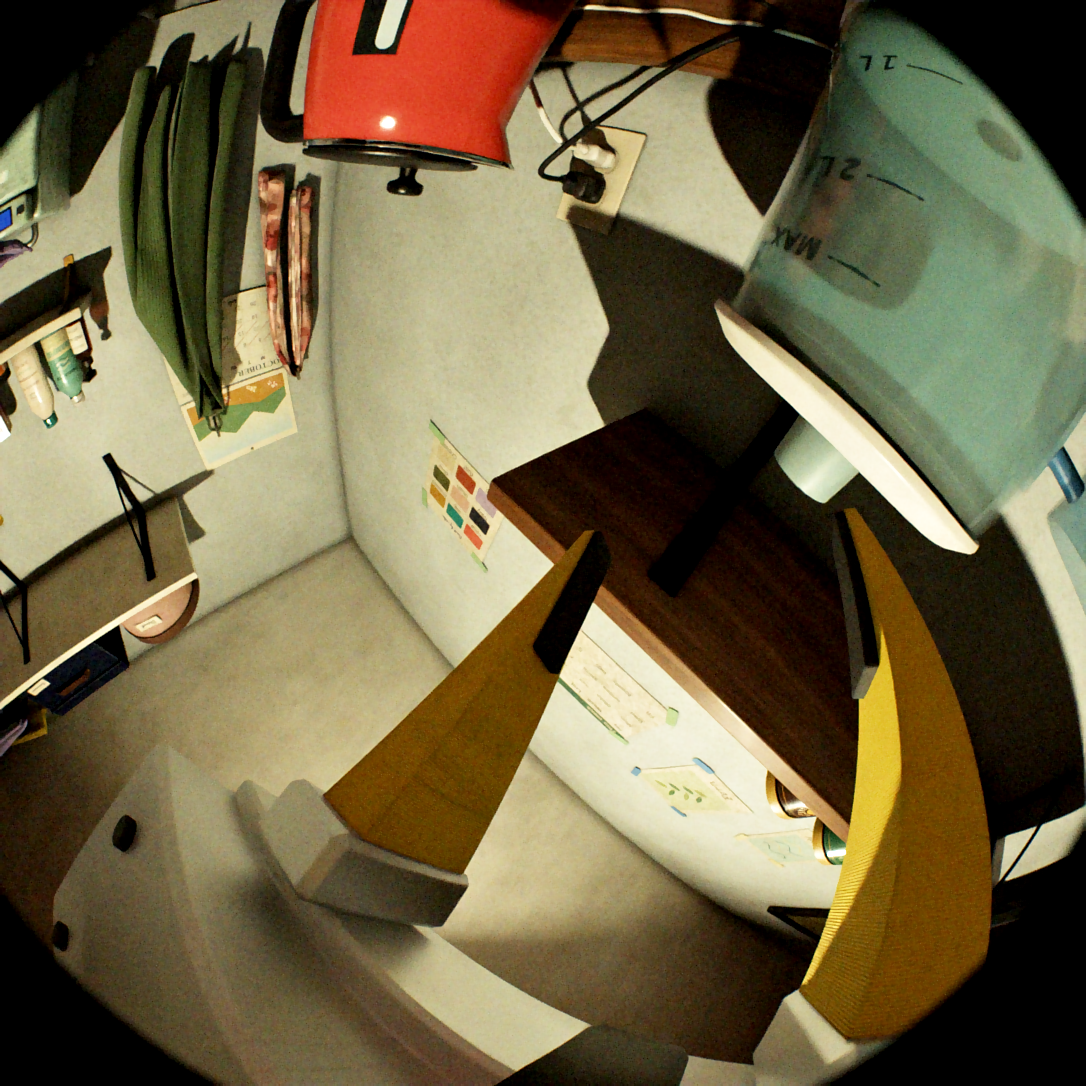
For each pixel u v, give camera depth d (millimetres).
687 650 181
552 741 956
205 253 385
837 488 130
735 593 219
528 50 82
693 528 242
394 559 1178
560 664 63
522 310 402
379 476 954
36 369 220
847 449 79
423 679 1217
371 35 54
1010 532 121
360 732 1034
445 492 724
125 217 208
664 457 300
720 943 673
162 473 669
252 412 797
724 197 198
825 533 269
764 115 127
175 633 680
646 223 256
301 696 1043
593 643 598
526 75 99
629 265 290
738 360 267
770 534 276
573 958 646
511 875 839
